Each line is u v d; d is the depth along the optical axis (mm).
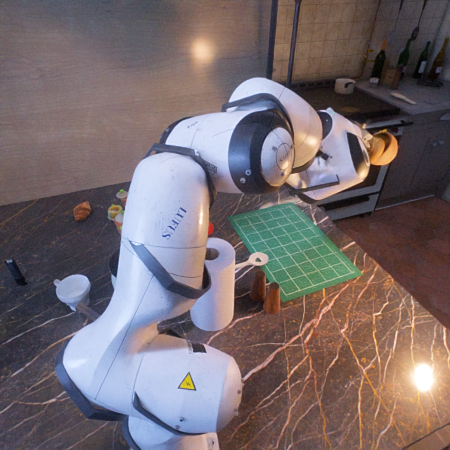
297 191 735
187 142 433
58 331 888
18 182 1325
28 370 802
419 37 2614
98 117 1295
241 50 1350
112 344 399
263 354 838
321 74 2501
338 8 2248
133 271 383
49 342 861
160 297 382
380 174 2377
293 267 1078
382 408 735
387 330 894
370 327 901
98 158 1391
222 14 1244
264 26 1328
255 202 1377
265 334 884
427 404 742
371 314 935
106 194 1421
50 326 900
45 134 1258
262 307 954
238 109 470
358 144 696
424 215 2730
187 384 394
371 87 2515
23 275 1002
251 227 1241
